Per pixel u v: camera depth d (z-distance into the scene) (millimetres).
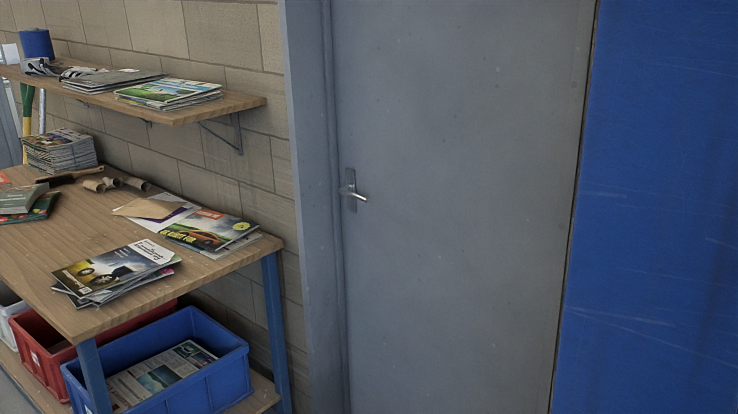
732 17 520
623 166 626
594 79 618
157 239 1980
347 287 2099
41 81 2163
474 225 1627
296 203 1869
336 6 1717
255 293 2223
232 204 2135
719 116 550
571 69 1307
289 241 1965
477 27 1431
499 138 1487
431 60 1552
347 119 1833
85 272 1715
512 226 1543
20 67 2477
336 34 1752
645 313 661
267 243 1928
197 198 2295
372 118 1760
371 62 1694
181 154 2272
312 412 2210
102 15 2351
